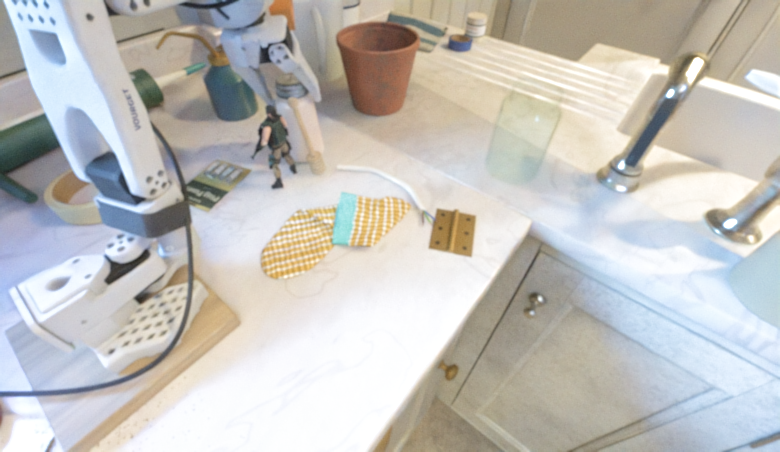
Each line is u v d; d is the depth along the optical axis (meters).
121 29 0.560
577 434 0.682
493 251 0.386
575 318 0.504
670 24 1.128
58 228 0.396
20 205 0.419
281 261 0.366
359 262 0.373
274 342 0.312
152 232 0.264
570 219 0.421
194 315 0.304
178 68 0.632
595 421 0.619
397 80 0.518
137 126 0.223
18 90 0.484
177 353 0.285
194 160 0.483
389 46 0.570
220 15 0.337
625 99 0.622
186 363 0.288
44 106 0.221
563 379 0.608
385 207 0.404
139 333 0.278
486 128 0.549
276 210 0.421
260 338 0.314
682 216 0.428
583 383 0.579
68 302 0.238
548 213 0.427
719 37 1.064
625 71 0.699
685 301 0.357
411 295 0.347
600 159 0.502
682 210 0.435
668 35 1.146
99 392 0.264
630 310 0.425
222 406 0.276
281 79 0.413
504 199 0.442
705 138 0.782
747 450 0.432
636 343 0.460
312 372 0.296
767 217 0.430
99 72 0.197
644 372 0.480
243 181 0.455
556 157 0.503
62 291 0.241
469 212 0.425
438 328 0.324
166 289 0.305
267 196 0.437
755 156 0.741
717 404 0.422
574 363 0.564
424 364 0.302
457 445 1.049
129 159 0.226
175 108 0.573
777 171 0.352
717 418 0.434
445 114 0.574
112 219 0.266
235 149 0.501
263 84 0.404
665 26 1.138
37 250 0.375
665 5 1.110
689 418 0.464
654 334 0.422
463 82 0.651
